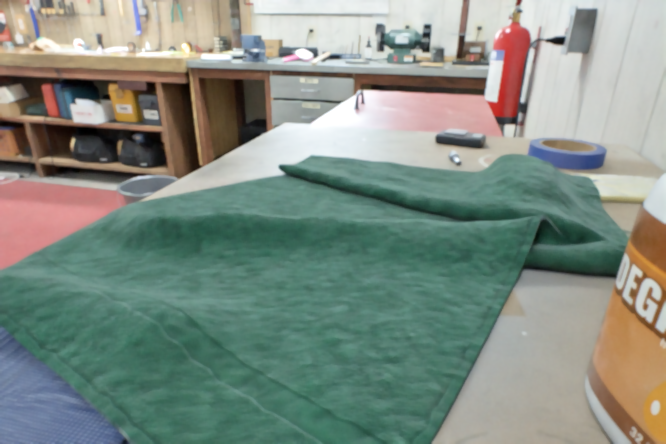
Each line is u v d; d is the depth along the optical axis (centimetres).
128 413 21.8
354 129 88.7
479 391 24.4
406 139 81.1
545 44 161.6
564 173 57.9
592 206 49.1
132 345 25.3
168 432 21.2
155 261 36.6
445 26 290.5
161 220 38.8
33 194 304.9
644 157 72.8
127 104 303.7
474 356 26.5
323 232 39.5
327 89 257.7
